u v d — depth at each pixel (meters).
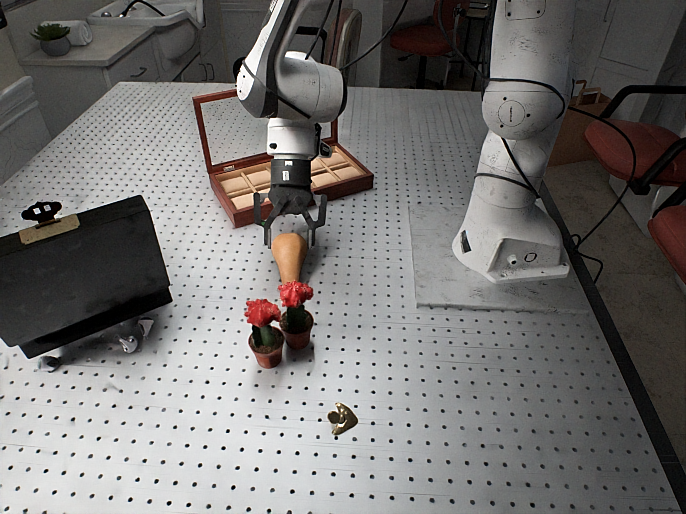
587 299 0.836
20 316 0.621
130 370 0.710
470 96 1.545
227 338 0.760
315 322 0.789
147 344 0.749
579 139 2.805
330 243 0.949
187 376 0.704
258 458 0.609
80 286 0.644
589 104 2.655
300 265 0.853
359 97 1.525
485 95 0.641
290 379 0.702
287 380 0.701
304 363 0.725
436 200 1.072
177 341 0.754
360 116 1.416
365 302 0.825
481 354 0.741
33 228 0.571
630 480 0.588
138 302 0.780
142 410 0.659
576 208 2.530
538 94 0.599
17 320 0.623
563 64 0.614
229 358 0.730
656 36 2.560
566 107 0.735
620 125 2.321
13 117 1.690
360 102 1.494
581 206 2.546
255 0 2.869
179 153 1.229
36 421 0.641
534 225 0.821
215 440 0.627
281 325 0.721
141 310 0.792
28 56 1.724
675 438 1.514
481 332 0.776
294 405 0.669
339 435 0.635
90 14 2.074
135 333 0.765
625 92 2.367
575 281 0.857
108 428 0.637
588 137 2.353
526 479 0.590
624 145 2.161
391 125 1.368
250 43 3.057
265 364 0.706
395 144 1.277
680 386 1.669
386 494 0.575
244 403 0.670
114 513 0.552
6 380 0.691
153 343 0.750
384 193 1.091
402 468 0.601
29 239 0.559
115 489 0.574
